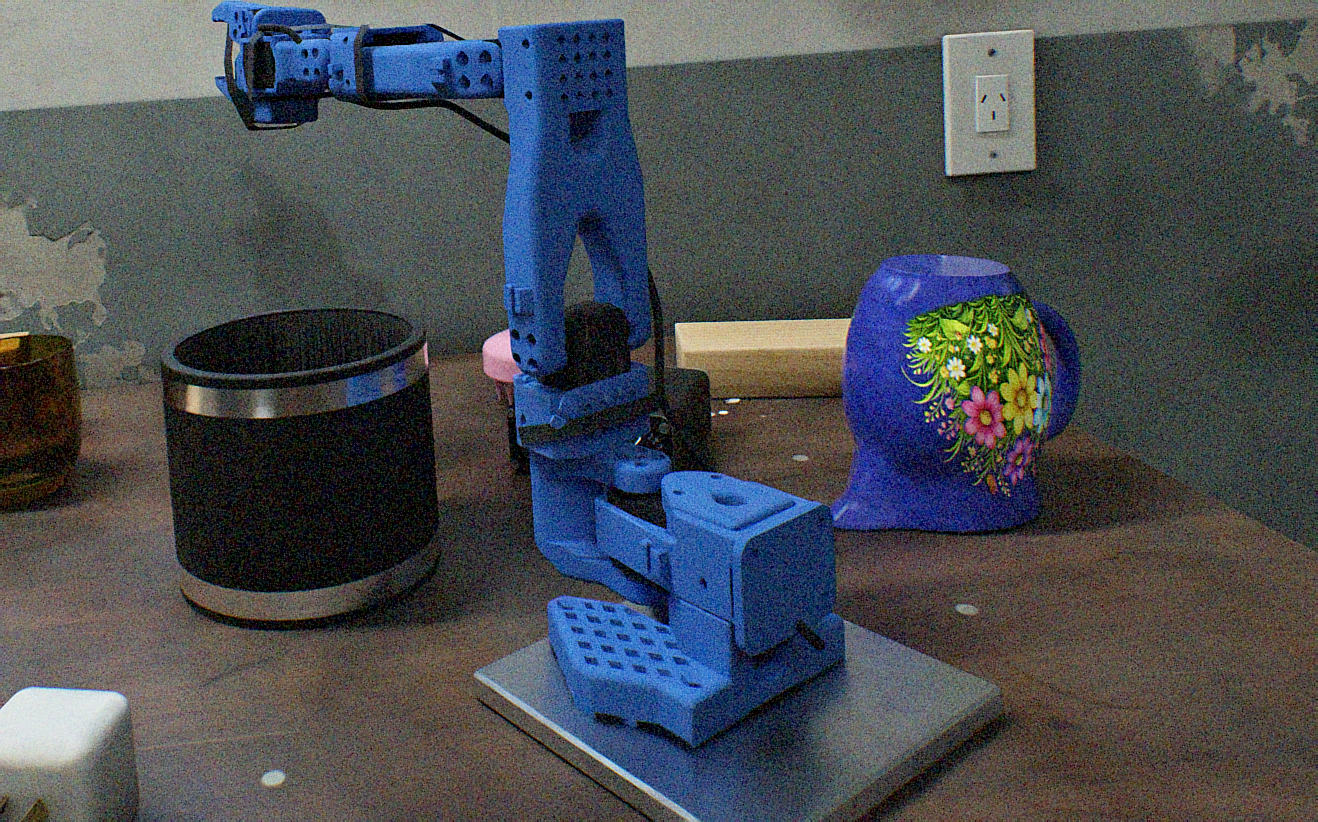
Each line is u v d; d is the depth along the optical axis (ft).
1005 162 3.149
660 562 1.411
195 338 1.958
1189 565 1.744
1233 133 3.221
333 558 1.714
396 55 1.740
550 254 1.509
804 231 3.140
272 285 3.026
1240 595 1.660
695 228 3.113
